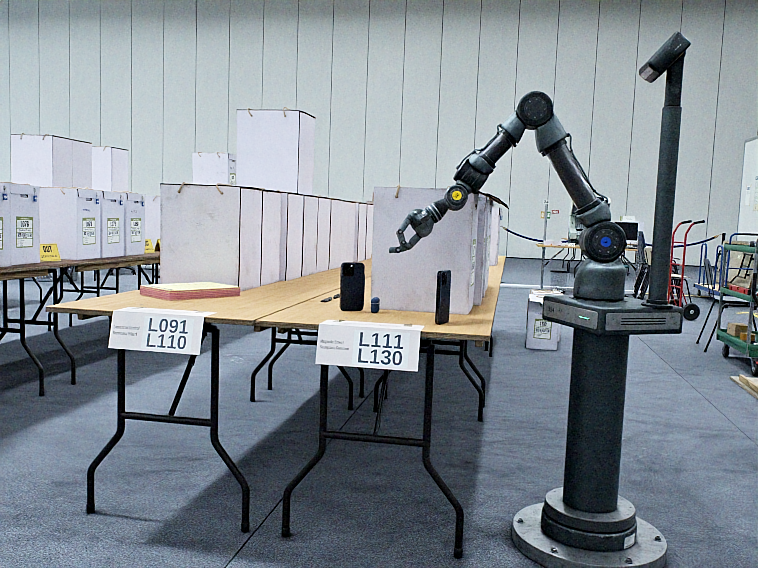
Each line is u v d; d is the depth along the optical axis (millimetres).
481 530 2392
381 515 2483
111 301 2401
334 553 2190
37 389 4013
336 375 4646
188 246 2847
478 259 2659
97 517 2383
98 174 6162
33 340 5465
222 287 2645
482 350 5744
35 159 5334
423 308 2427
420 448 3226
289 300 2613
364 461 3027
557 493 2370
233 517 2422
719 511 2629
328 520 2426
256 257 3007
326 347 2050
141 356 5018
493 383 4582
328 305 2509
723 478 2981
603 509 2219
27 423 3381
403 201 2407
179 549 2179
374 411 3795
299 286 3140
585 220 2168
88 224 4321
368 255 5411
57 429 3307
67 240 4222
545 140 2161
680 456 3249
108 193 4514
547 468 3024
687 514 2590
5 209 3571
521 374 4886
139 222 4918
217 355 2279
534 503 2640
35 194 3846
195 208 2828
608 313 2004
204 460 2967
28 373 4387
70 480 2697
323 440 2233
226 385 4268
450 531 2376
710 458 3236
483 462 3069
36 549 2146
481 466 3018
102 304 2318
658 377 4954
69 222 4209
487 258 3253
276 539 2270
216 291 2616
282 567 2092
